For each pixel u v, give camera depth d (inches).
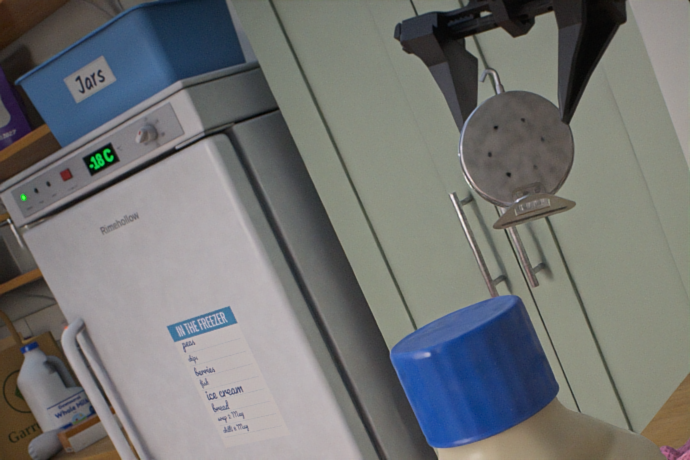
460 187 60.72
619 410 61.90
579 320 60.60
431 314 66.16
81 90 70.49
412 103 59.89
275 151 66.34
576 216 58.19
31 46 101.33
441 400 15.25
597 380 61.76
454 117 27.33
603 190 56.71
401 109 60.80
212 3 71.66
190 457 75.73
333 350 67.72
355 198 64.80
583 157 56.46
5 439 94.31
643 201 55.84
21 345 97.22
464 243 62.63
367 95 61.53
